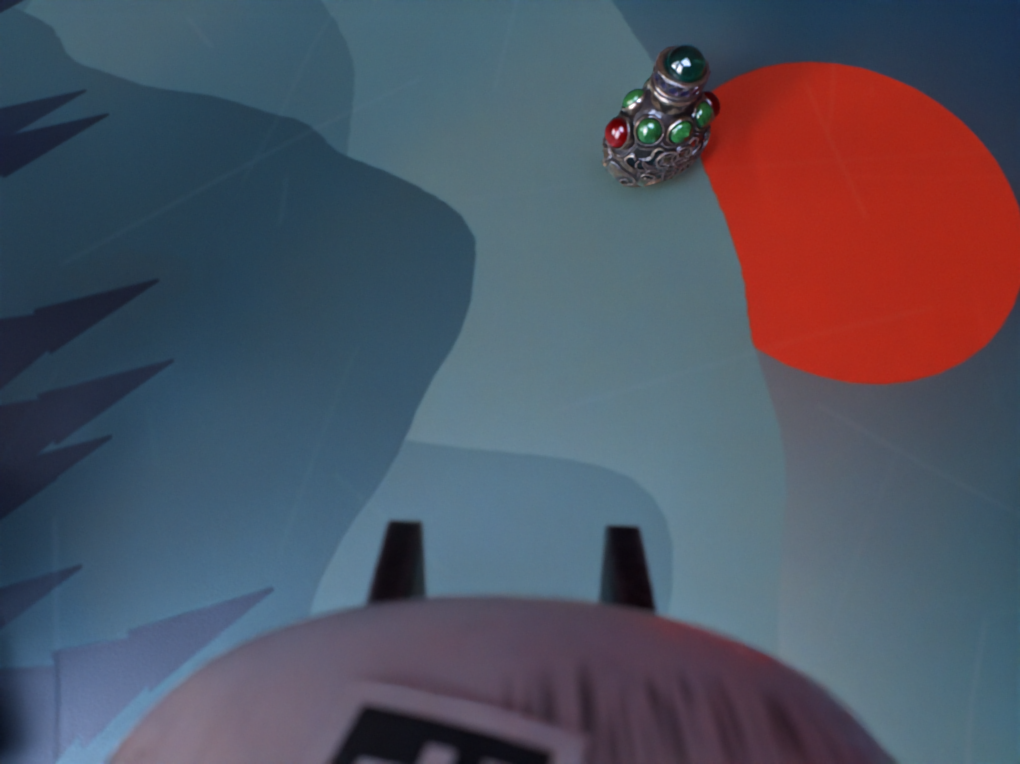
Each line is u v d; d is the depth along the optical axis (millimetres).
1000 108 315
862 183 299
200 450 252
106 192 284
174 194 285
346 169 292
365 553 242
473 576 241
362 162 293
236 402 258
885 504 255
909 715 232
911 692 235
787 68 318
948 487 258
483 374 265
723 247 287
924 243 291
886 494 256
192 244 278
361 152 294
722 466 257
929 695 235
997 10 334
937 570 248
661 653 54
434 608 58
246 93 302
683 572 245
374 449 254
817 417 265
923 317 280
